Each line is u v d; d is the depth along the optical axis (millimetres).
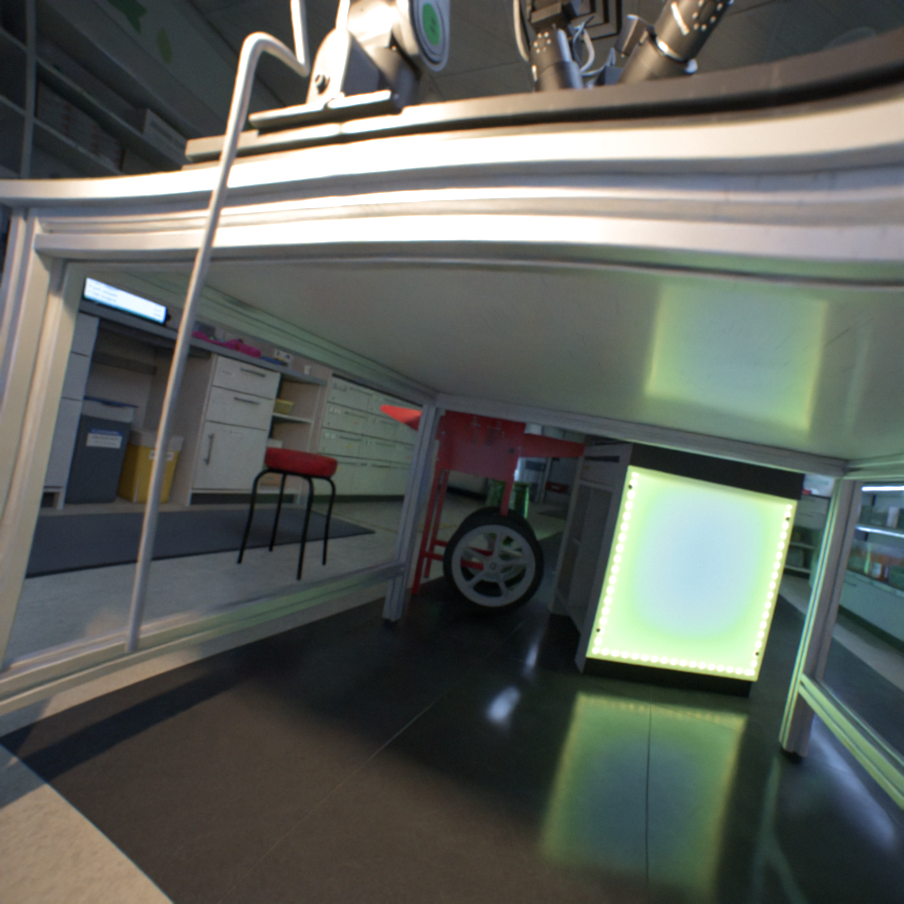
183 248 363
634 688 1300
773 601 1349
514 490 3103
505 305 507
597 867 644
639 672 1350
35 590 1122
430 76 2563
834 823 856
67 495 1917
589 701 1177
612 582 1345
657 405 901
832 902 691
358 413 3597
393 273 470
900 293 214
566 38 616
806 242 203
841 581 1024
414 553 2519
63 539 1487
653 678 1350
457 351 797
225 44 2634
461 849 632
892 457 845
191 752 706
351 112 308
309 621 1338
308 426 3219
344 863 575
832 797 932
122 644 611
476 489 6479
